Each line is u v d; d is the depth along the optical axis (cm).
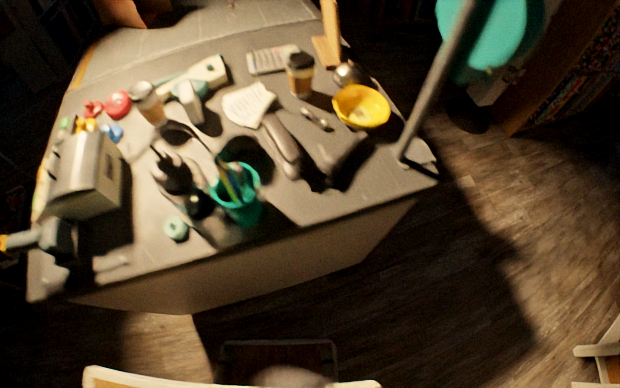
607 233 143.6
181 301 79.2
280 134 48.4
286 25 77.4
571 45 103.1
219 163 47.1
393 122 58.3
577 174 168.6
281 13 81.8
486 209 151.0
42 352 98.6
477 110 188.8
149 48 73.0
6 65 240.8
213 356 111.5
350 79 60.0
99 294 48.5
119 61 70.5
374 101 58.6
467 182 159.6
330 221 49.4
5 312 104.2
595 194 160.3
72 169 38.3
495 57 24.6
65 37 199.3
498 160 169.4
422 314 123.1
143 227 45.2
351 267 134.1
